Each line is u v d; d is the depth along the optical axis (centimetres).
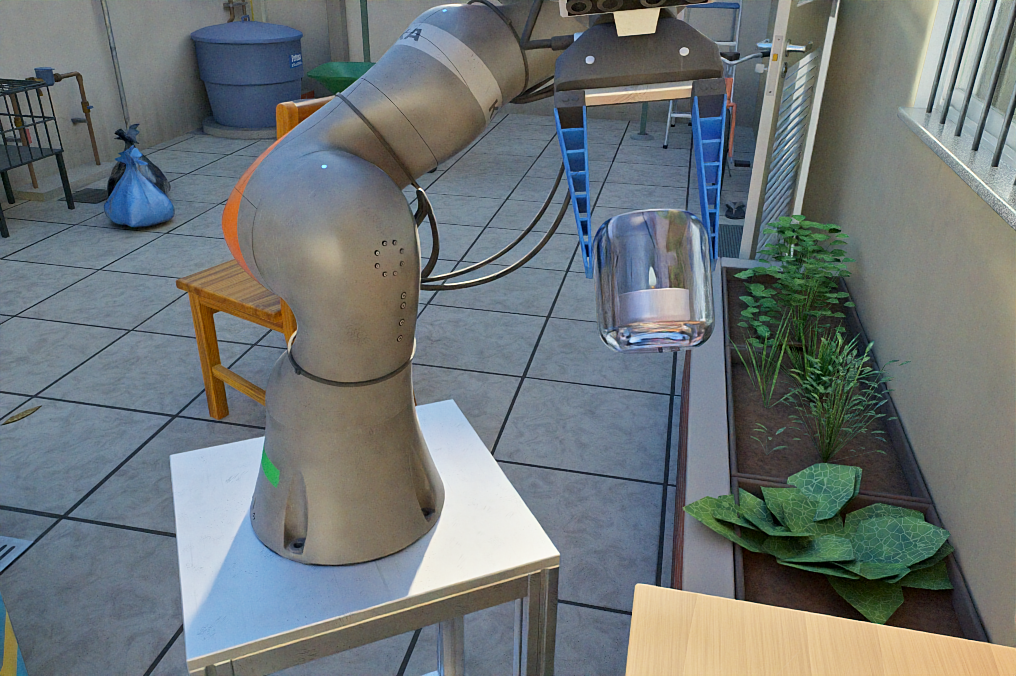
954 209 153.0
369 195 80.2
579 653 172.2
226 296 222.3
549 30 91.1
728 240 403.0
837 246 256.5
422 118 87.0
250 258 83.5
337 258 78.4
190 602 88.1
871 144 226.3
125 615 180.4
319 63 694.3
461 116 87.6
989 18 152.5
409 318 86.6
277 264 80.6
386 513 93.9
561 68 50.8
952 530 136.5
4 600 184.2
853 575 123.6
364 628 88.8
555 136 605.5
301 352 85.4
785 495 147.5
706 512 138.4
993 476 122.8
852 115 256.9
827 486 146.2
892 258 191.5
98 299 331.4
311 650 87.2
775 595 129.6
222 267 240.9
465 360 288.7
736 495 146.1
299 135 86.4
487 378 277.1
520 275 360.3
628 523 209.9
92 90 499.5
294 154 83.6
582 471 230.2
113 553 198.0
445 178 499.5
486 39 87.5
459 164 529.5
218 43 557.5
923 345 161.8
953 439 140.4
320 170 80.4
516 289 346.3
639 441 244.0
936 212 163.3
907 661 68.1
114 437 242.8
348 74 533.3
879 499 145.9
